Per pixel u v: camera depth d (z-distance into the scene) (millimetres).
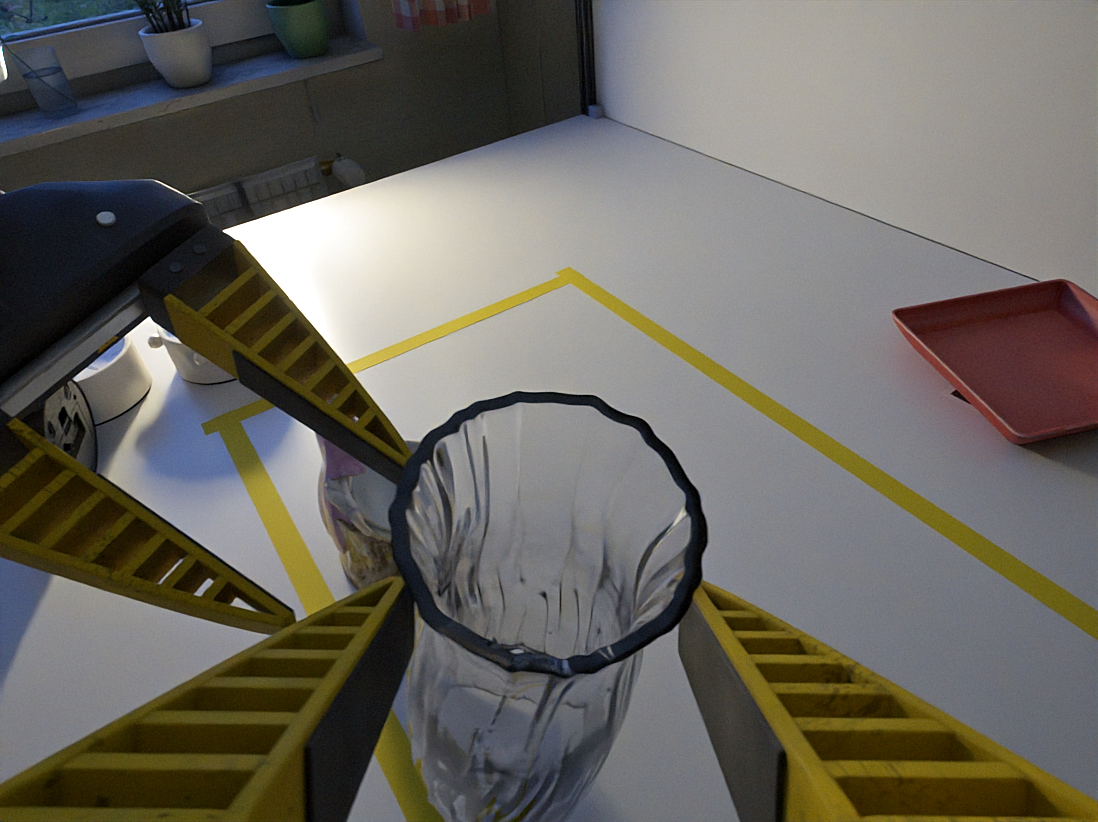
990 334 668
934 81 745
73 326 244
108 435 675
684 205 941
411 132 1579
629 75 1124
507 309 784
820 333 705
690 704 433
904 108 784
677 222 906
